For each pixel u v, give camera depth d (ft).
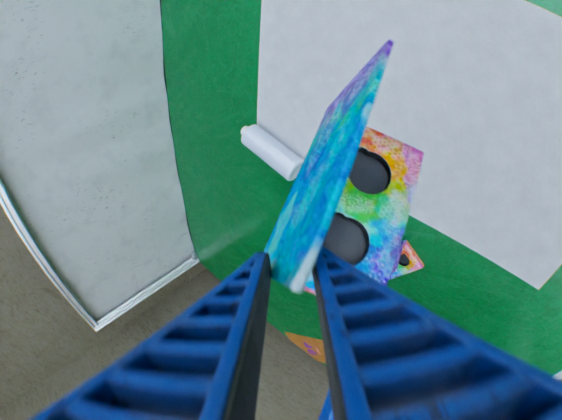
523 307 1.096
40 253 2.039
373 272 0.443
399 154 0.499
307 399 3.407
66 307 2.991
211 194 2.892
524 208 0.950
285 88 1.608
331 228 0.481
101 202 2.571
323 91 1.446
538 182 0.858
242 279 0.254
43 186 1.944
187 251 4.055
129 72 2.176
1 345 2.118
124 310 3.350
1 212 1.893
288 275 0.259
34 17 1.193
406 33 0.992
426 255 1.464
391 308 0.172
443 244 1.355
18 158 1.630
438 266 1.433
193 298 4.721
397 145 0.504
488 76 0.842
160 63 2.381
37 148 1.755
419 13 0.902
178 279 4.791
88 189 2.369
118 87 2.171
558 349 0.947
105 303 3.125
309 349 3.097
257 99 1.809
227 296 0.222
